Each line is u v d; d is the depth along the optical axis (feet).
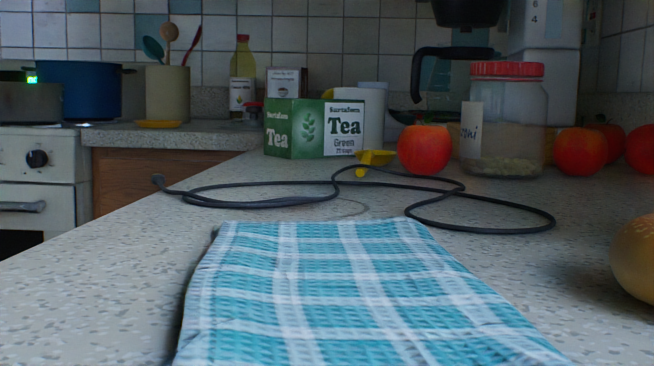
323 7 6.352
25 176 4.573
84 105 5.675
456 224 1.462
